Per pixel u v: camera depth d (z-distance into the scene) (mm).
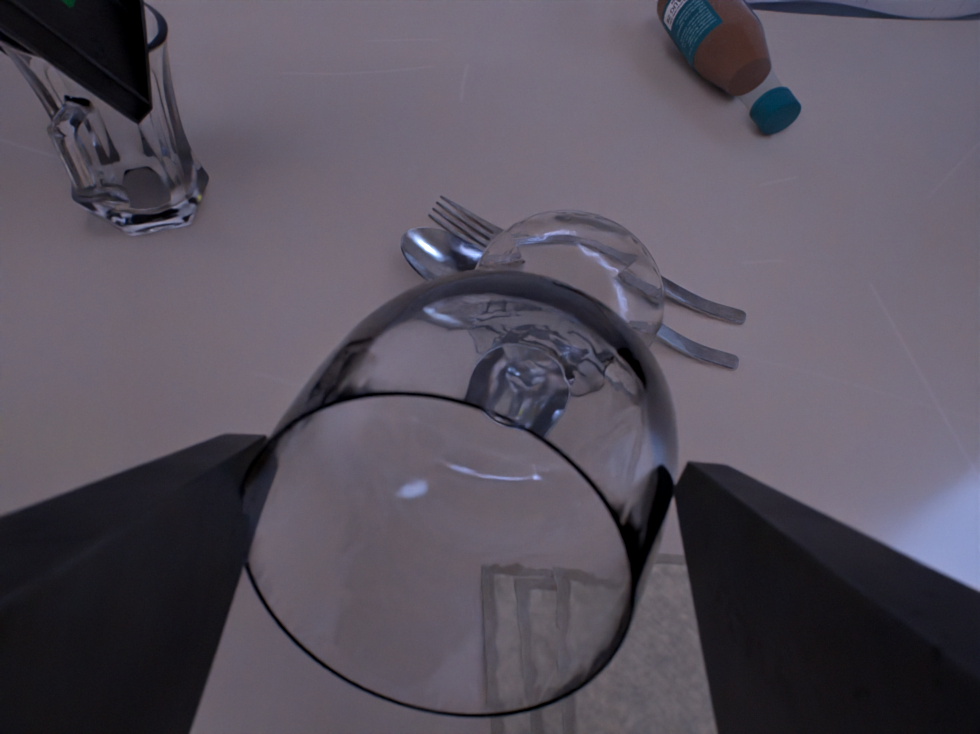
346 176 448
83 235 386
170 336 352
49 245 379
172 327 356
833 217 488
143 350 345
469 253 407
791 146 538
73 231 387
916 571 75
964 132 578
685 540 119
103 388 329
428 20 585
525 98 533
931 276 460
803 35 655
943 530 341
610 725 263
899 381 398
